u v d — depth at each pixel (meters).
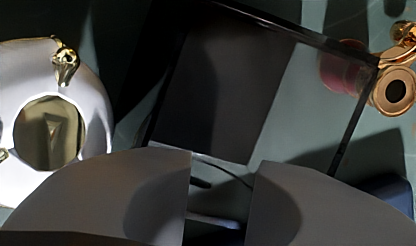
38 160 0.186
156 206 0.107
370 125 0.294
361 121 0.292
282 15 0.261
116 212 0.082
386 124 0.296
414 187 0.316
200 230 0.289
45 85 0.186
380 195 0.288
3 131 0.178
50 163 0.189
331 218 0.091
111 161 0.111
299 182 0.115
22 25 0.234
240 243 0.276
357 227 0.088
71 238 0.069
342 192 0.111
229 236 0.281
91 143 0.198
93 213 0.081
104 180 0.095
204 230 0.290
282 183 0.111
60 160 0.191
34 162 0.186
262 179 0.116
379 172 0.306
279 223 0.106
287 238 0.100
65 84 0.186
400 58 0.242
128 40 0.247
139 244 0.073
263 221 0.114
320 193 0.106
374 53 0.252
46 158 0.188
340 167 0.298
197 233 0.289
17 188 0.185
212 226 0.290
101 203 0.085
